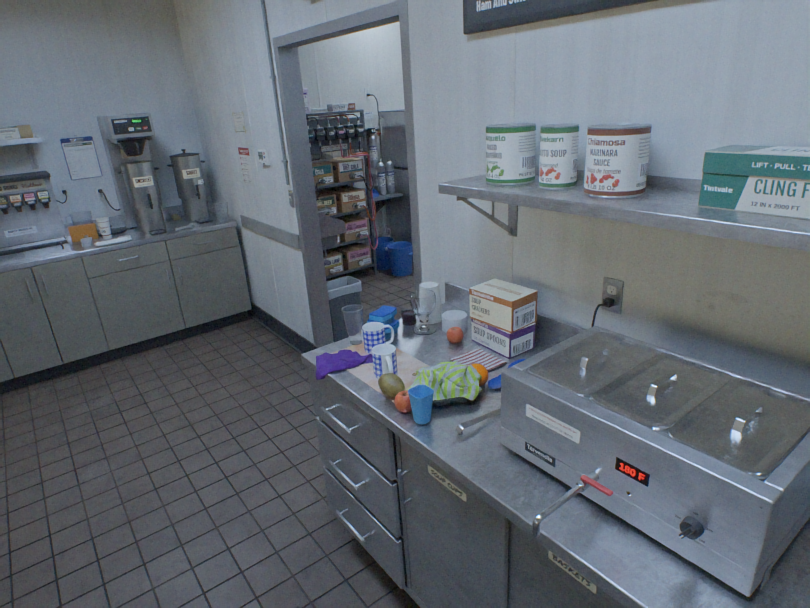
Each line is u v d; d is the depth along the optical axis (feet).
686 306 4.967
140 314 13.379
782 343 4.384
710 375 4.009
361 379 5.823
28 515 8.355
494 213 6.649
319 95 17.145
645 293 5.272
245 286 14.893
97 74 13.406
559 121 5.533
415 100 7.274
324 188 18.137
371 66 18.006
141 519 8.124
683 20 4.326
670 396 3.781
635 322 5.451
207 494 8.562
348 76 17.591
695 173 4.579
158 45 14.052
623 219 4.178
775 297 4.334
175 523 8.019
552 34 5.323
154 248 13.172
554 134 4.898
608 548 3.506
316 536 7.591
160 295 13.555
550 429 3.986
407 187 18.325
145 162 13.206
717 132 4.351
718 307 4.729
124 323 13.202
